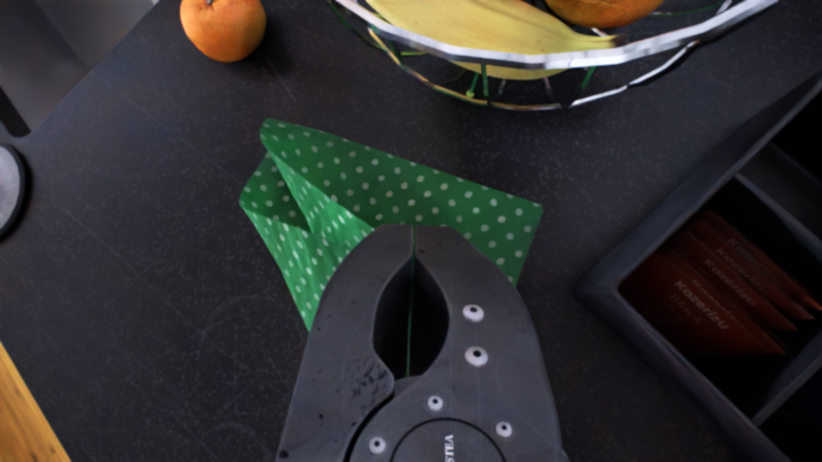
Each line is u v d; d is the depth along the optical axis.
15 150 0.388
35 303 0.364
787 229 0.197
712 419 0.228
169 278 0.344
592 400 0.278
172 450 0.324
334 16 0.351
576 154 0.302
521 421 0.099
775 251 0.217
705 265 0.217
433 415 0.099
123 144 0.370
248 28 0.326
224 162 0.350
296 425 0.096
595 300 0.237
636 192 0.291
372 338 0.116
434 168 0.318
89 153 0.375
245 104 0.354
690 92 0.294
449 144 0.319
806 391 0.209
